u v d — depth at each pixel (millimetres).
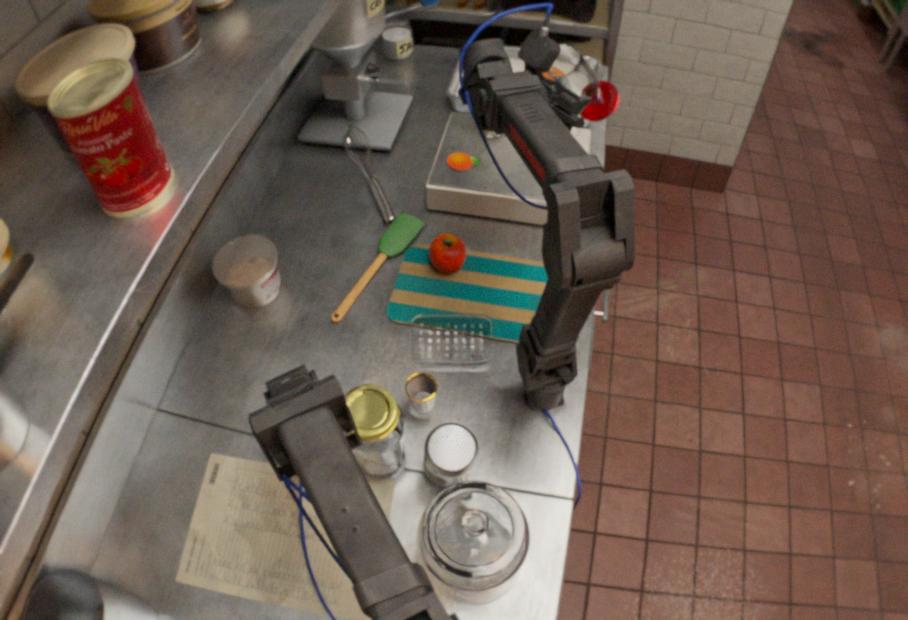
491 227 1177
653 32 2004
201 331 1045
